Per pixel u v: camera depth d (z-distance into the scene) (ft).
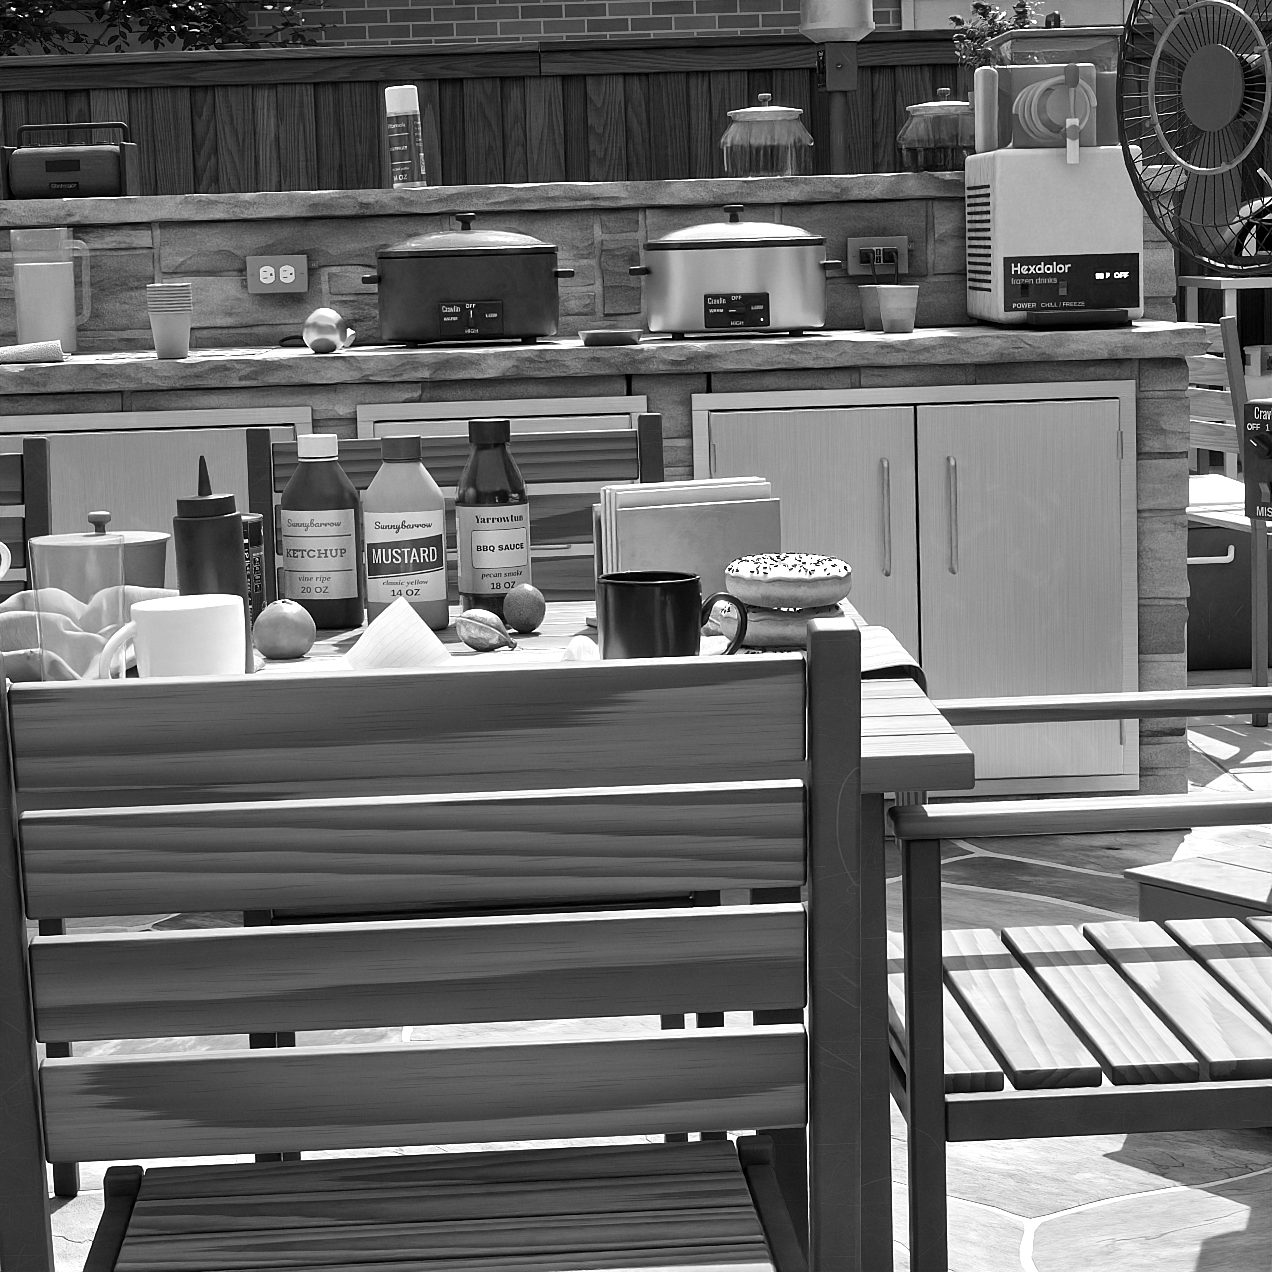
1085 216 18.305
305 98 37.273
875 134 37.585
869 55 37.343
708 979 5.712
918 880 7.878
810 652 5.539
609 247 19.770
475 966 5.673
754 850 5.645
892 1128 12.502
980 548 18.020
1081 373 17.991
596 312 19.853
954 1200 11.584
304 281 19.587
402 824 5.584
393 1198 7.143
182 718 5.498
